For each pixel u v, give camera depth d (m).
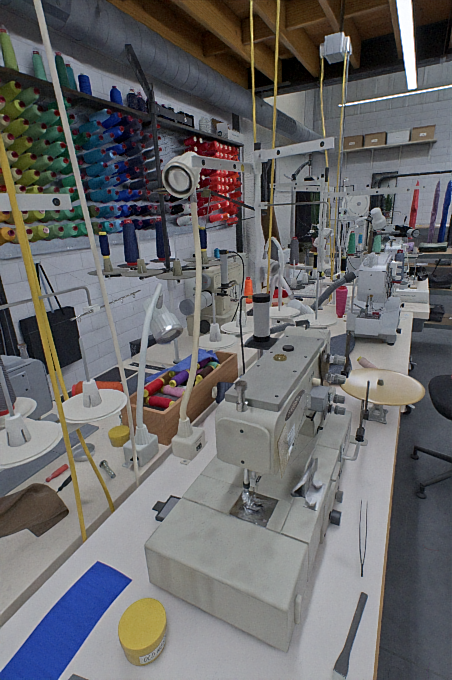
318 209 3.293
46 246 2.208
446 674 1.117
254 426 0.517
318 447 0.749
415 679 1.107
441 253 3.073
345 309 1.994
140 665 0.488
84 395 0.667
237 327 1.082
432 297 5.270
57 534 0.712
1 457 0.544
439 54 3.056
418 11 2.928
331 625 0.526
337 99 6.544
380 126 6.342
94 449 0.933
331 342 1.447
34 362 0.908
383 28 3.166
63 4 1.789
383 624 1.246
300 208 4.133
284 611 0.457
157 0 2.568
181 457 0.881
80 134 2.186
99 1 1.969
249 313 2.122
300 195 4.101
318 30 3.126
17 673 0.491
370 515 0.702
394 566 1.435
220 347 0.935
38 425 0.622
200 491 0.647
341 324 1.856
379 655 1.165
